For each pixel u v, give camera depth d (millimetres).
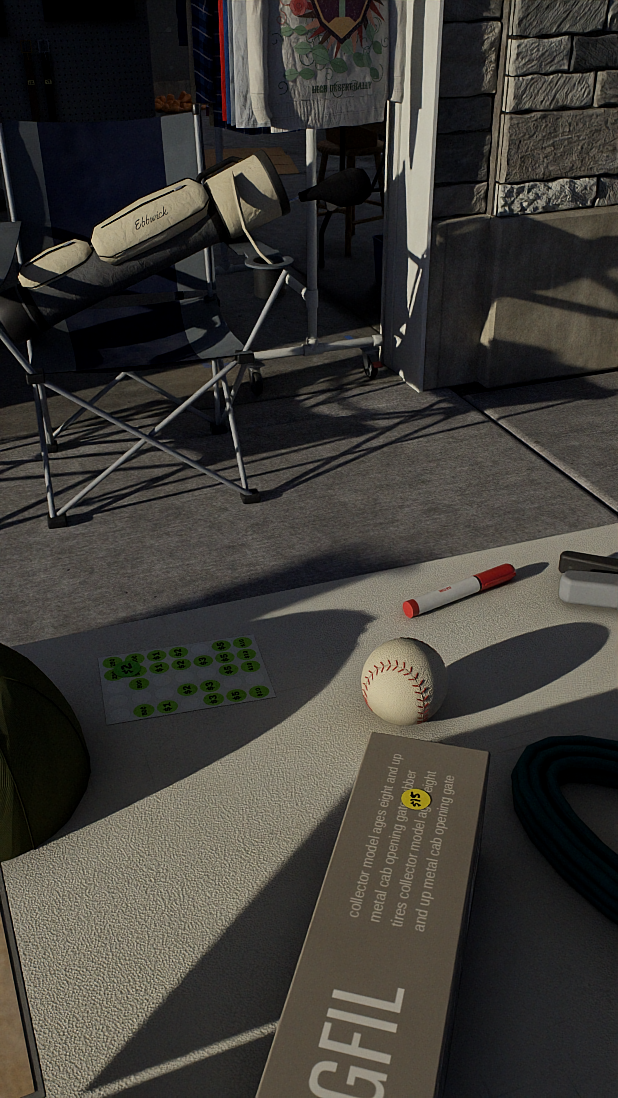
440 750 716
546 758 815
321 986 557
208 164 7093
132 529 2706
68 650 989
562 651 979
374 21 2936
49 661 974
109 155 2891
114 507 2813
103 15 4260
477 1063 624
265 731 884
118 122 2857
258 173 2654
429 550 2596
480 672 952
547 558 1126
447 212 3264
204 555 2587
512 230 3265
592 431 3211
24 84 4339
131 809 807
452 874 622
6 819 753
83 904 728
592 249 3398
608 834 780
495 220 3270
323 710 907
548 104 3143
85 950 695
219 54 3322
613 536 1166
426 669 851
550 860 751
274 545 2626
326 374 3662
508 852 765
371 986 557
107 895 735
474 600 1056
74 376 3668
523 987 668
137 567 2541
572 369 3601
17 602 2411
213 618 1033
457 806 670
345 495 2859
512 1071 619
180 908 724
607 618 1026
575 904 724
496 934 703
